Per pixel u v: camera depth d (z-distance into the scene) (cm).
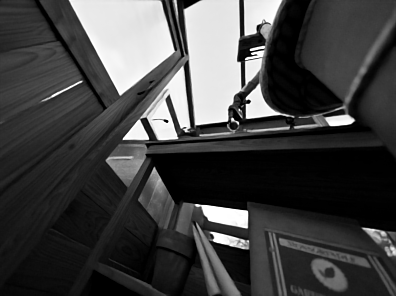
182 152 63.1
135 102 78.7
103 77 60.2
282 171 60.8
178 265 42.2
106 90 61.4
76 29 50.5
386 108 18.3
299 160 54.7
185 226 298.4
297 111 55.8
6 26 35.8
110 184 67.2
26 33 39.2
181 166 81.0
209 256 39.8
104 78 60.6
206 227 149.5
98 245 46.1
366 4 22.1
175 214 97.6
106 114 61.0
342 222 45.2
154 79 97.7
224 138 59.0
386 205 55.7
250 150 50.8
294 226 43.7
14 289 37.9
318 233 40.8
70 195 44.5
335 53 27.8
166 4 118.7
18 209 35.9
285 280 34.4
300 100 52.4
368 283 31.3
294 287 33.3
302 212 49.8
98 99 58.9
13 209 35.1
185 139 67.4
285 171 60.3
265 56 48.8
